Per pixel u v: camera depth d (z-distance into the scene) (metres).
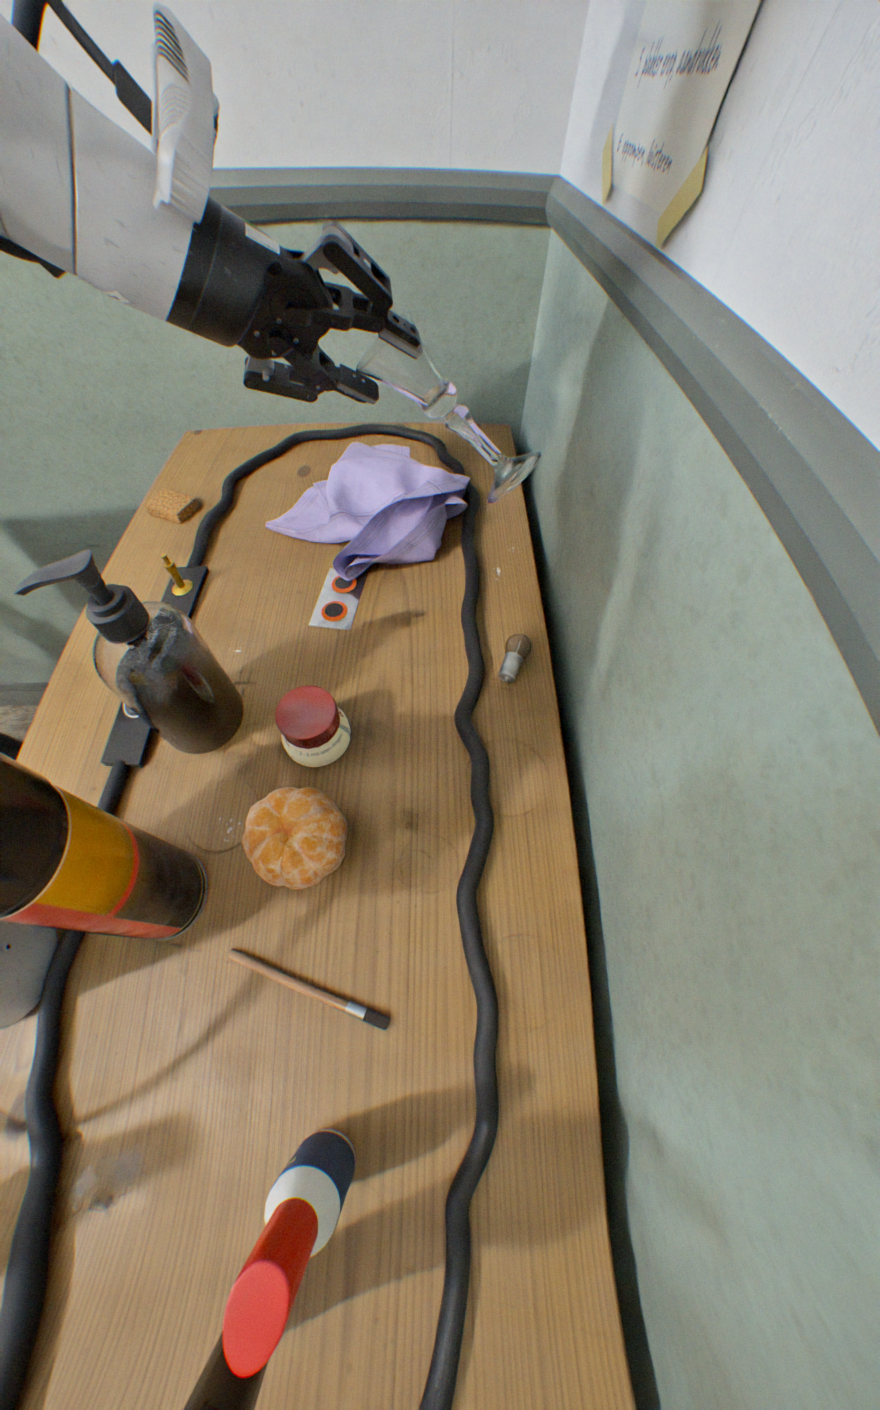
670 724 0.235
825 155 0.118
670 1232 0.187
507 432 0.599
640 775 0.270
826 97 0.120
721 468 0.182
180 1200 0.213
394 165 0.374
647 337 0.223
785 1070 0.132
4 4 0.320
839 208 0.113
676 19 0.194
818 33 0.125
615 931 0.294
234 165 0.371
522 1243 0.208
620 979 0.280
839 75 0.117
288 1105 0.241
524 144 0.360
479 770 0.341
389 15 0.310
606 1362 0.189
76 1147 0.222
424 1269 0.202
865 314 0.106
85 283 0.444
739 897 0.170
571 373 0.387
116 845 0.210
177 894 0.263
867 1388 0.109
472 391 0.589
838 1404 0.117
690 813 0.213
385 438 0.584
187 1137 0.229
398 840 0.327
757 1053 0.147
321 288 0.258
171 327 0.495
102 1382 0.186
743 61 0.152
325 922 0.297
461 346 0.536
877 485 0.103
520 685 0.394
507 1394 0.184
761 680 0.164
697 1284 0.167
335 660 0.403
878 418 0.105
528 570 0.463
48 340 0.491
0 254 0.420
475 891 0.300
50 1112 0.224
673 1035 0.208
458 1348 0.183
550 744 0.367
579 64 0.323
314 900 0.304
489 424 0.608
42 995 0.251
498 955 0.290
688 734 0.217
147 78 0.333
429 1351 0.189
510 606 0.438
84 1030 0.253
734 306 0.159
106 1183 0.215
